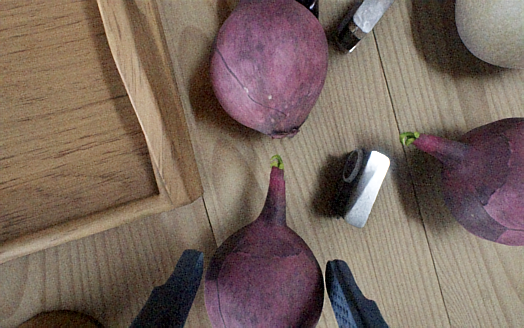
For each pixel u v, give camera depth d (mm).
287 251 148
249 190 202
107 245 196
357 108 206
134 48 127
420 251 211
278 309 132
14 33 182
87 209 187
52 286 194
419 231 211
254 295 134
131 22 129
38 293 193
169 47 197
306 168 204
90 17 185
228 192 201
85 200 187
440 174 211
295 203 204
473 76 212
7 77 183
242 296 135
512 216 151
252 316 132
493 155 157
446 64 210
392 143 208
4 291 192
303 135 204
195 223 199
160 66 162
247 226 164
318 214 205
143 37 142
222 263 149
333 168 206
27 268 193
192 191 165
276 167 165
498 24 164
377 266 209
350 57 205
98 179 187
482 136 167
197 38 198
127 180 188
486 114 213
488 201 157
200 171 199
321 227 206
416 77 209
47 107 184
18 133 183
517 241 160
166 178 151
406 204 210
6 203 183
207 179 200
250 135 201
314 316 142
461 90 211
